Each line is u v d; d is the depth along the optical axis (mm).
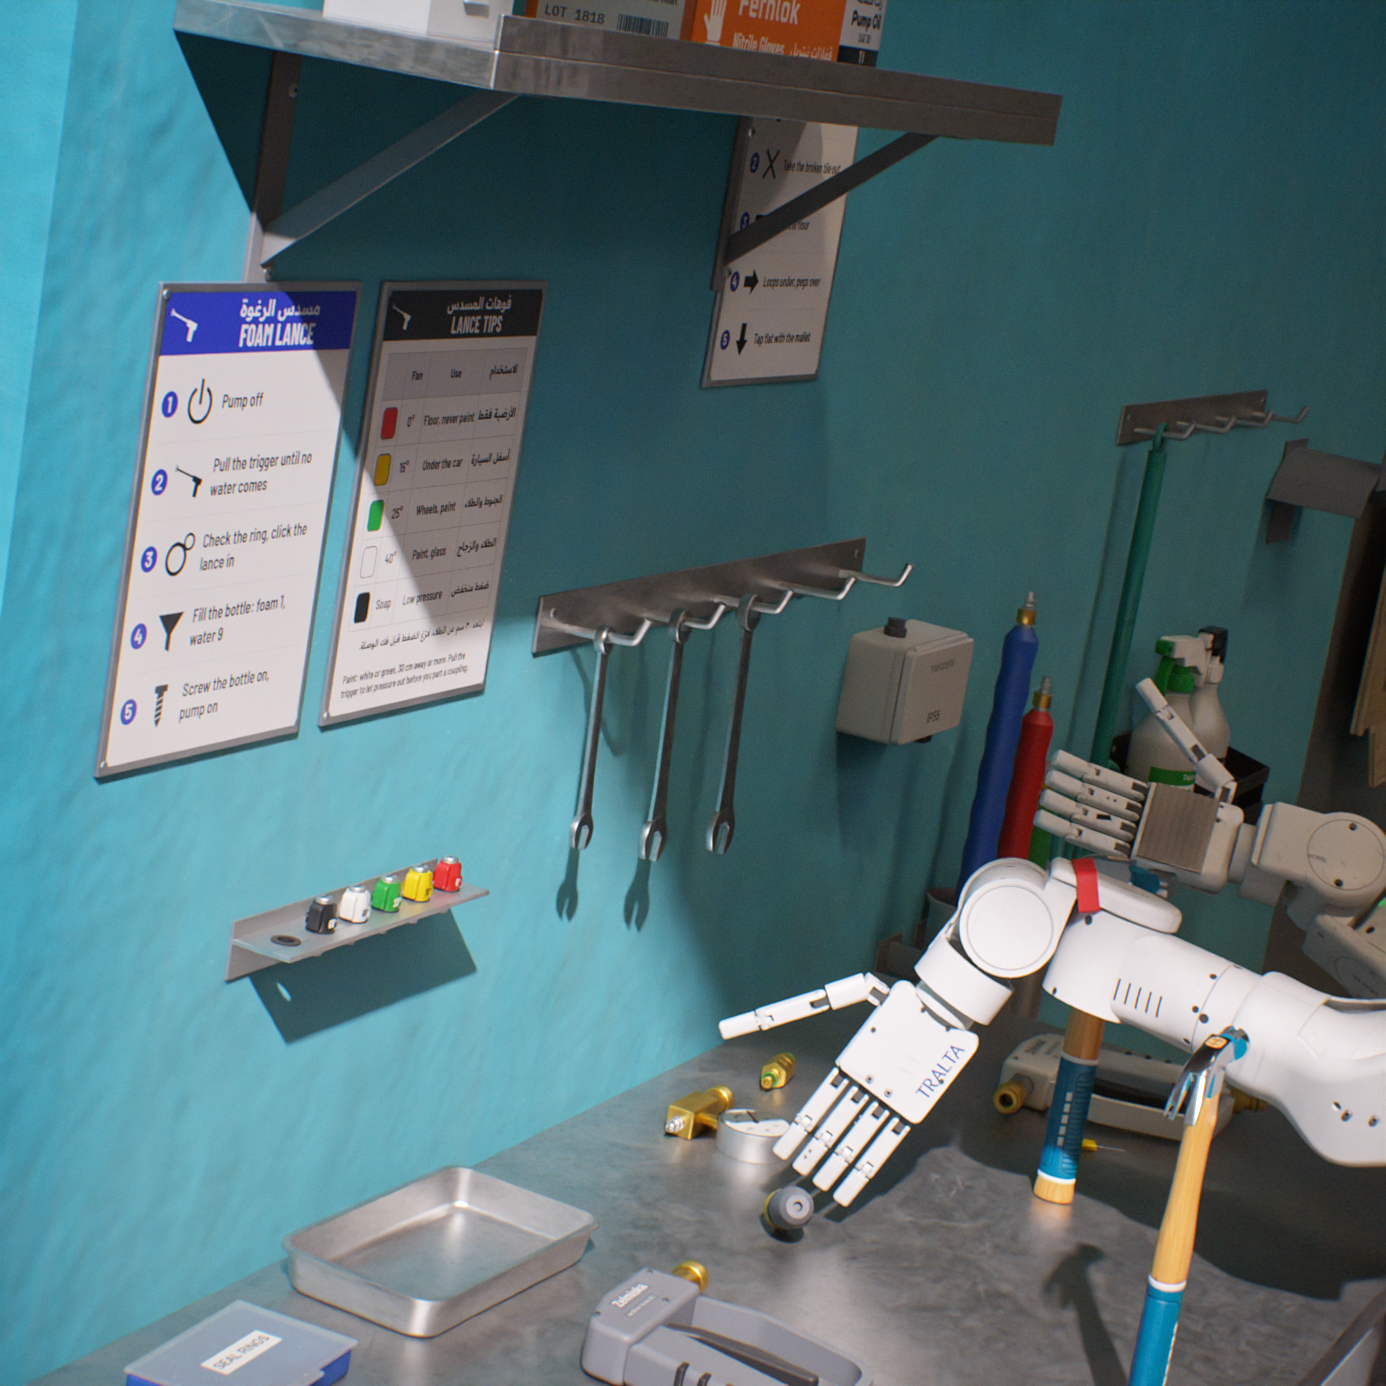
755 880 2953
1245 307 3919
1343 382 4416
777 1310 2351
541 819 2532
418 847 2363
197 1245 2212
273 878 2190
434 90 2140
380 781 2290
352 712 2225
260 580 2080
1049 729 3326
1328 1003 2415
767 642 2851
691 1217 2503
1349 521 4626
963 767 3390
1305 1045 2349
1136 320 3559
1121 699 3837
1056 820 2749
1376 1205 2797
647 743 2676
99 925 2015
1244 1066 2382
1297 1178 2832
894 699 3010
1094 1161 2787
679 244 2515
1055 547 3492
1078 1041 2645
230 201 1961
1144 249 3527
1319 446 4381
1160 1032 2423
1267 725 4479
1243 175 3788
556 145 2305
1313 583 4524
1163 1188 2749
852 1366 2213
